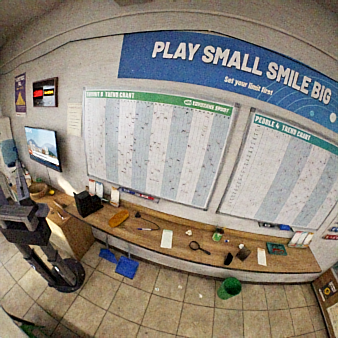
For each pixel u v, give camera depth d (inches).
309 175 29.83
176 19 24.85
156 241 39.90
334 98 20.40
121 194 50.63
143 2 23.73
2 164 58.25
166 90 32.46
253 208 38.66
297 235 37.31
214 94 30.71
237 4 19.40
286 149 29.79
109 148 43.43
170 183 42.58
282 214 36.66
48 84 39.20
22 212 24.17
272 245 38.51
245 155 33.67
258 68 25.16
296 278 48.08
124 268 60.82
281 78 24.20
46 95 41.29
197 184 40.42
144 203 49.33
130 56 31.24
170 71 30.81
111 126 40.24
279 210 36.48
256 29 21.15
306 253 34.64
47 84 39.31
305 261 31.55
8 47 37.55
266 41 21.72
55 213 48.67
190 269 60.27
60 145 50.37
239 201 39.02
